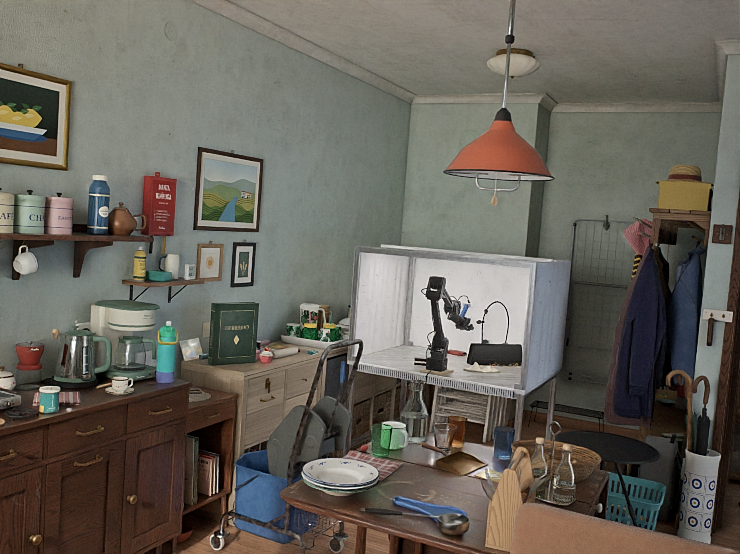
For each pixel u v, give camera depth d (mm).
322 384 4220
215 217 3841
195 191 3687
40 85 2807
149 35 3303
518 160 2192
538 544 1605
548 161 5929
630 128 5643
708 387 3682
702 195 3876
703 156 5422
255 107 4075
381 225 5700
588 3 3318
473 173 2373
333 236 5024
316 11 3766
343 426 3258
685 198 3912
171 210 3476
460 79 5192
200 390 3517
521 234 5618
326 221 4917
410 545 2799
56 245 2957
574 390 5891
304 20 3953
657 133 5558
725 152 3792
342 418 3259
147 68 3312
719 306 3825
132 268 3348
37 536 2421
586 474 2325
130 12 3189
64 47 2899
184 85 3541
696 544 1500
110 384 2889
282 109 4317
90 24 3002
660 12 3369
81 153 3025
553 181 5916
